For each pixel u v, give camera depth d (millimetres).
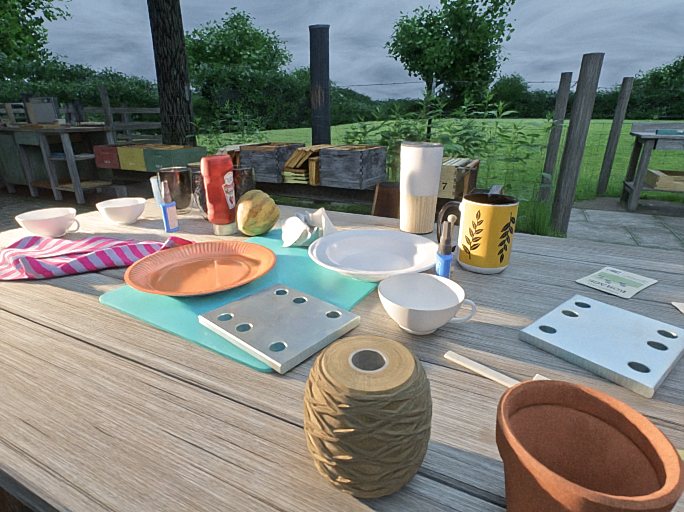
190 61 32332
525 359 413
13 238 814
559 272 636
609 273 621
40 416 337
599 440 240
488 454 299
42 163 4992
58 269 615
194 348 434
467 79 41093
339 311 479
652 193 4981
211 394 363
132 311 506
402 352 273
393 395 235
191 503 262
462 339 449
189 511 257
